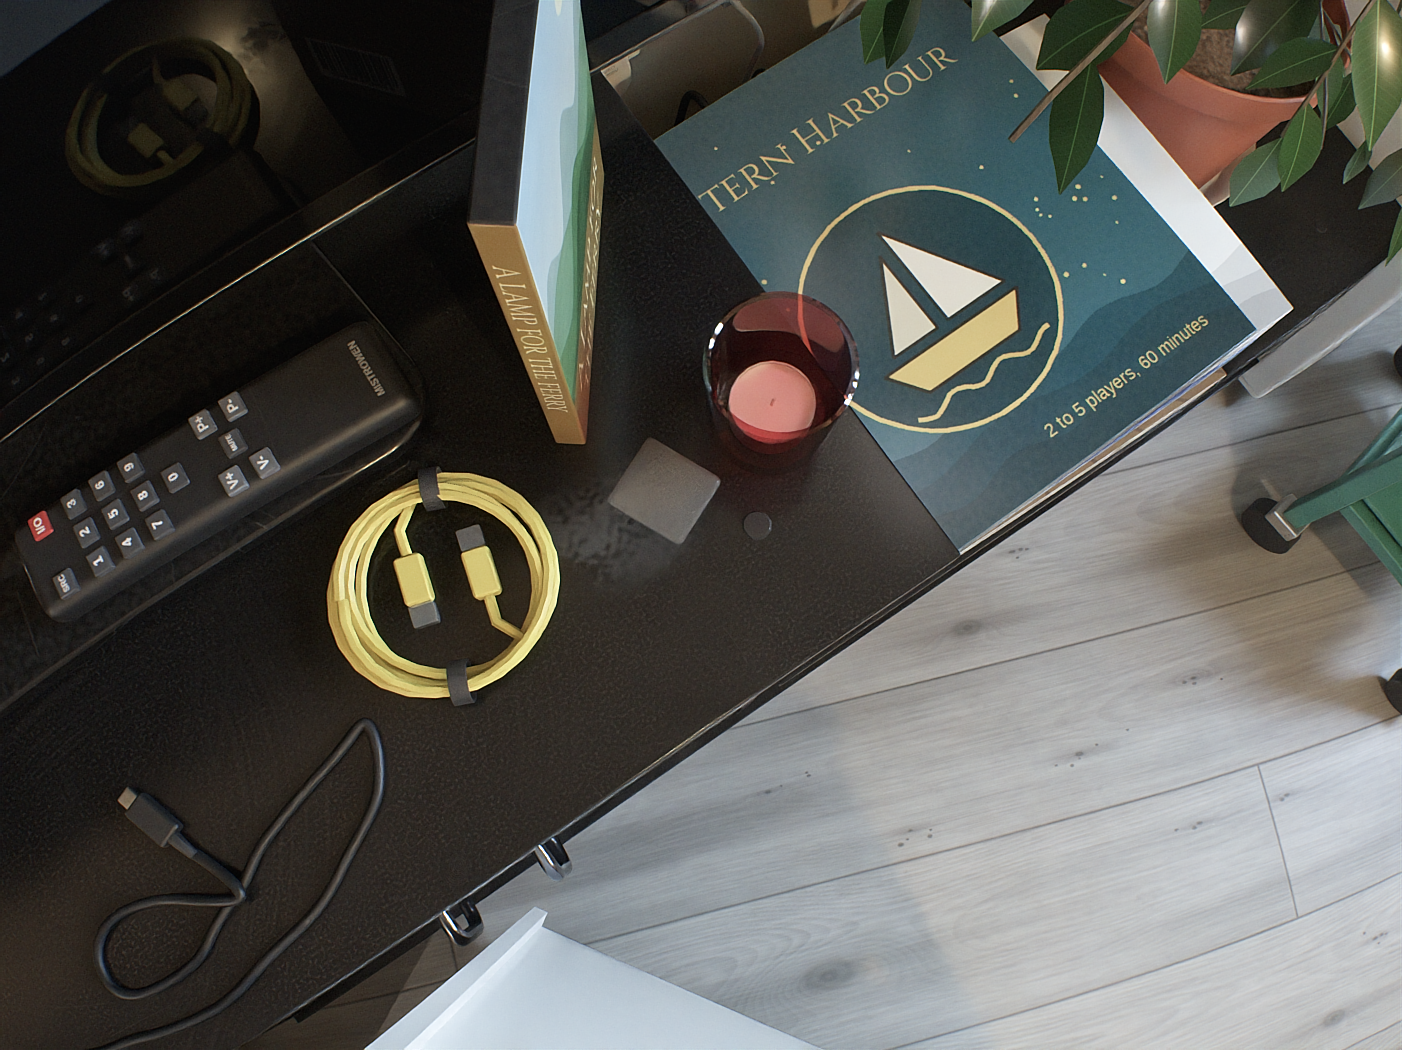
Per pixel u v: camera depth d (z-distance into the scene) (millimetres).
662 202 492
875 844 1198
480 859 431
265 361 459
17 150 290
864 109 609
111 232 354
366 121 388
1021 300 585
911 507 463
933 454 566
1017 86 613
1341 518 1283
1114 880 1193
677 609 453
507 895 1183
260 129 358
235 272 416
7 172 295
